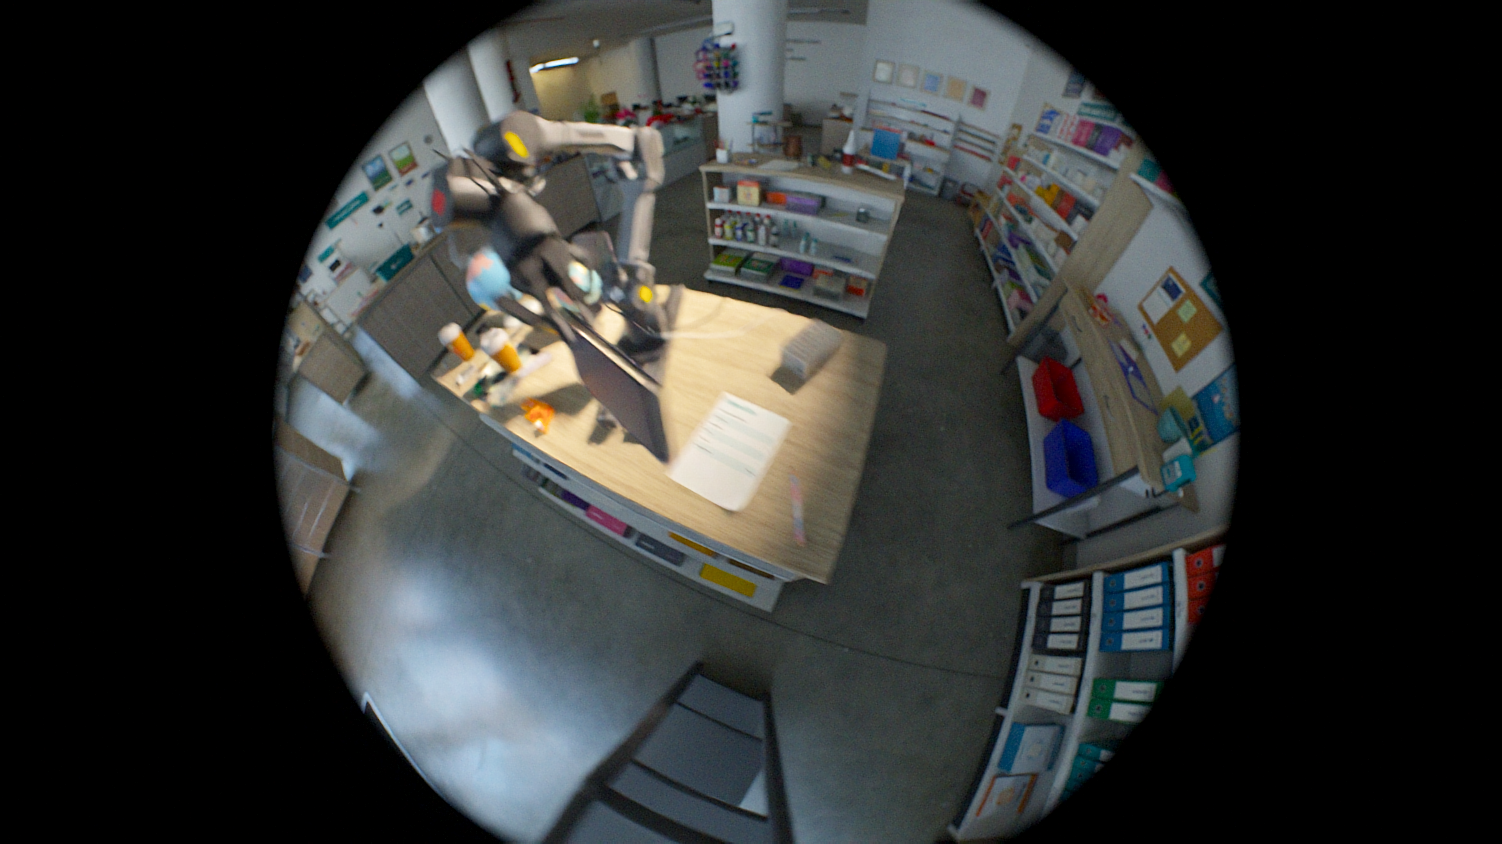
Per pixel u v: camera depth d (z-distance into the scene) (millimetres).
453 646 976
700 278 2408
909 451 1607
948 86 2600
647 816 222
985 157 3265
